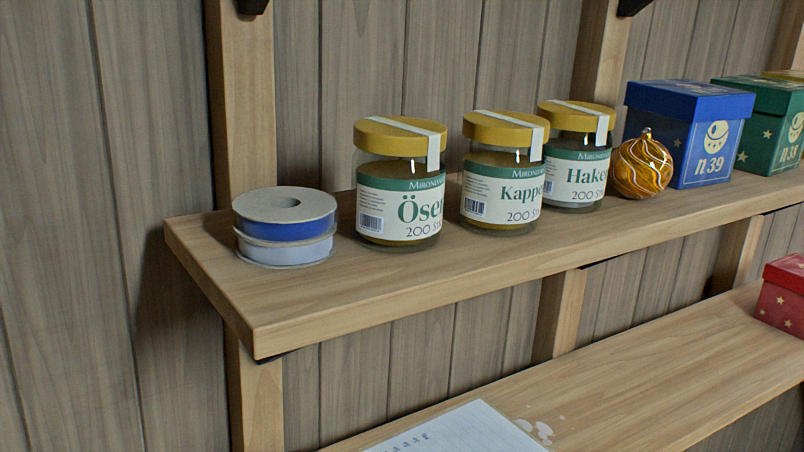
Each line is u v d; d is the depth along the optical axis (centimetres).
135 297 58.0
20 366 54.3
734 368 90.3
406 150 45.2
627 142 61.4
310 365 71.8
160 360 61.5
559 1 73.9
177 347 62.0
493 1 68.7
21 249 51.3
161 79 52.8
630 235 55.4
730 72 97.7
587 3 75.3
